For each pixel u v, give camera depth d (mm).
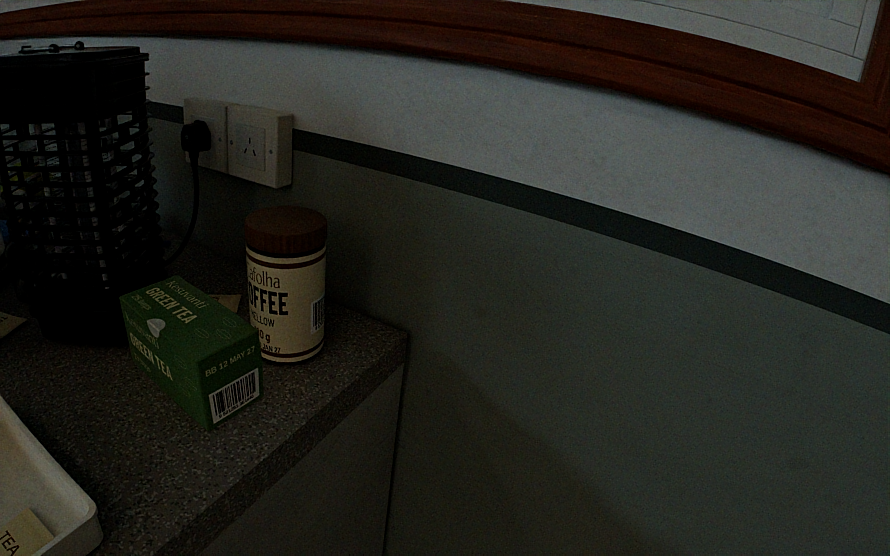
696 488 467
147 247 461
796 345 371
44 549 226
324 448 455
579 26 351
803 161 321
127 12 579
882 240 308
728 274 381
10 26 770
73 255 395
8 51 835
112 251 405
